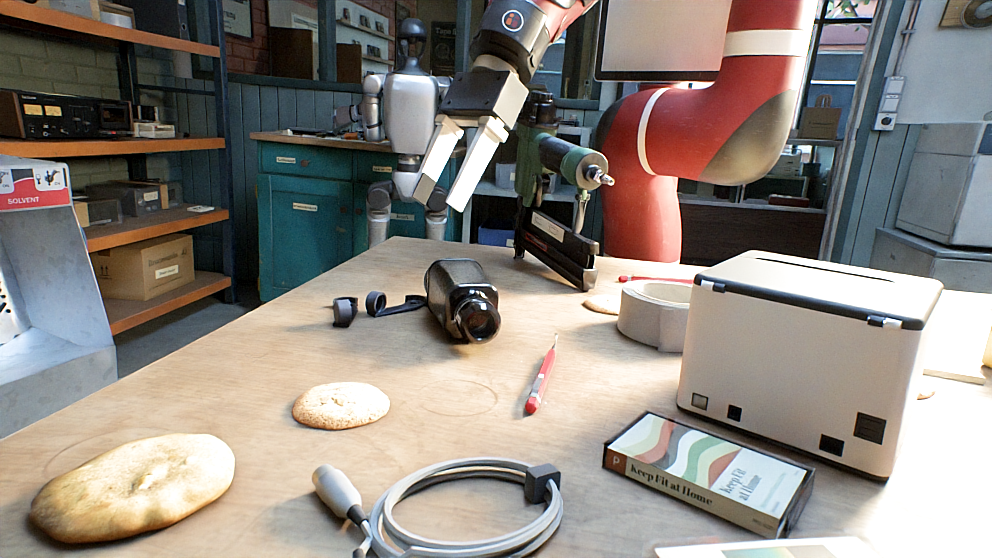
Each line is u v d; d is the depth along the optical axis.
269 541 0.333
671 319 0.626
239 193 3.480
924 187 2.713
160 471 0.364
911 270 2.629
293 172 2.864
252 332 0.614
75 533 0.326
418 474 0.377
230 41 3.832
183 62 3.368
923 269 2.543
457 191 0.691
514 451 0.430
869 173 2.938
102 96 2.973
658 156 0.986
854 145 2.909
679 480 0.387
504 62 0.723
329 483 0.357
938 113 2.846
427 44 7.163
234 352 0.565
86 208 2.406
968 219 2.450
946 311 0.860
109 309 2.604
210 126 3.423
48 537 0.337
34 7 2.075
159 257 2.780
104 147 2.330
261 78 3.308
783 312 0.446
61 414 0.451
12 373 1.401
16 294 1.563
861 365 0.423
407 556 0.313
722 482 0.386
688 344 0.491
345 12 5.251
